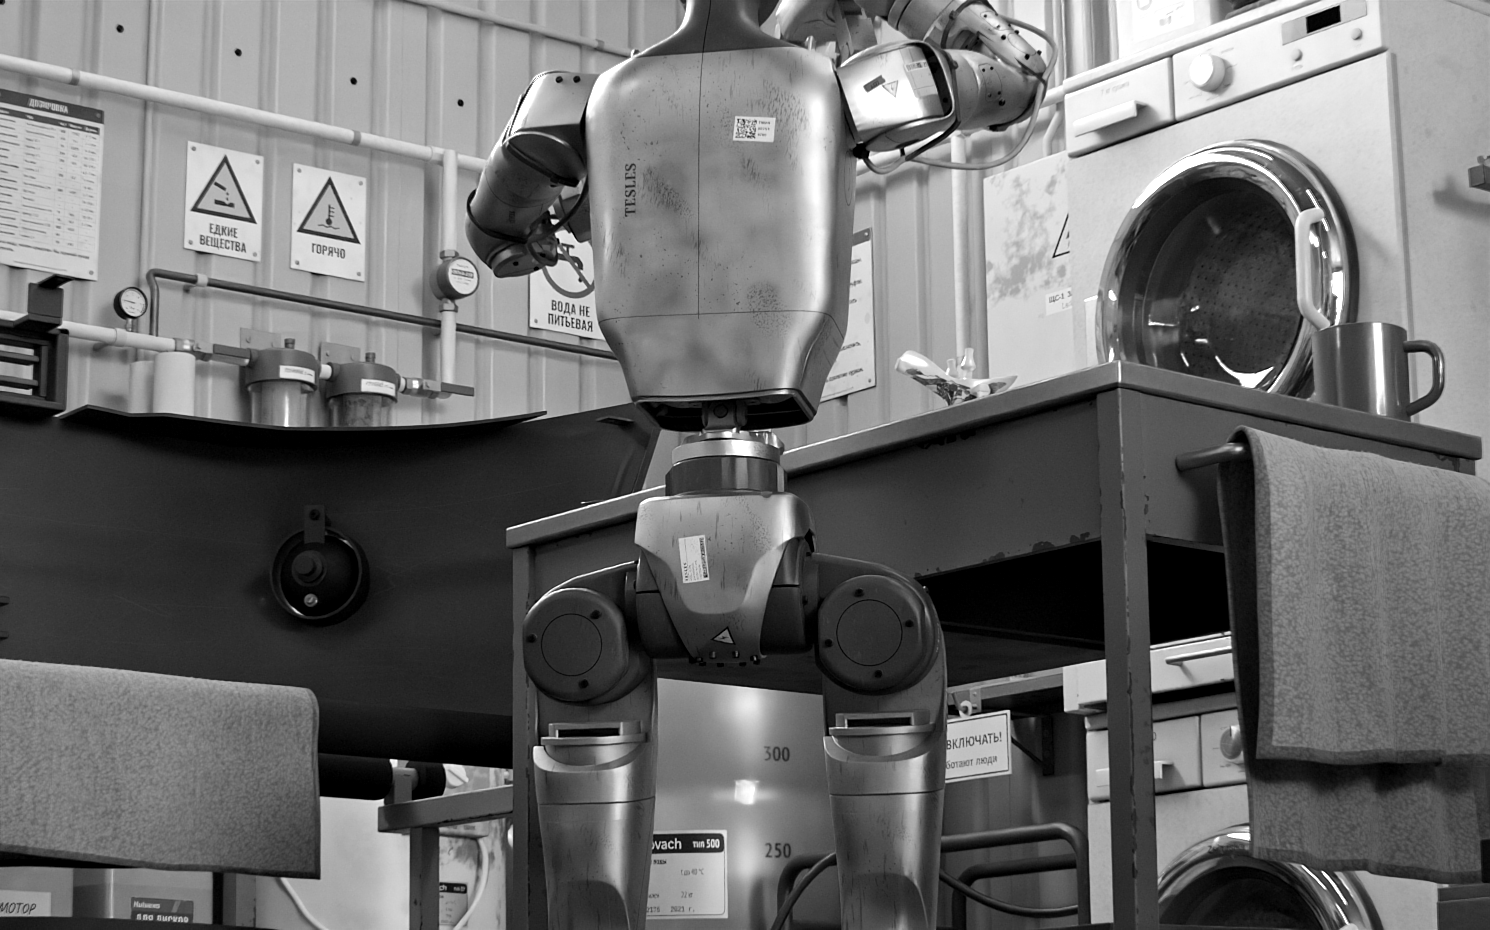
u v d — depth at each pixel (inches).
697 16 98.04
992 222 203.13
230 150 207.97
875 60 96.85
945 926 207.64
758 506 93.74
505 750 122.01
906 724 94.90
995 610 108.73
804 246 94.72
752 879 193.21
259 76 210.77
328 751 117.62
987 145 213.00
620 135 96.34
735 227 95.06
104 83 200.39
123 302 197.27
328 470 131.72
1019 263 200.63
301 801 115.28
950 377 116.06
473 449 129.70
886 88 96.71
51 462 128.09
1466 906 86.64
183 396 191.08
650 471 226.63
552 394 222.11
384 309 214.10
